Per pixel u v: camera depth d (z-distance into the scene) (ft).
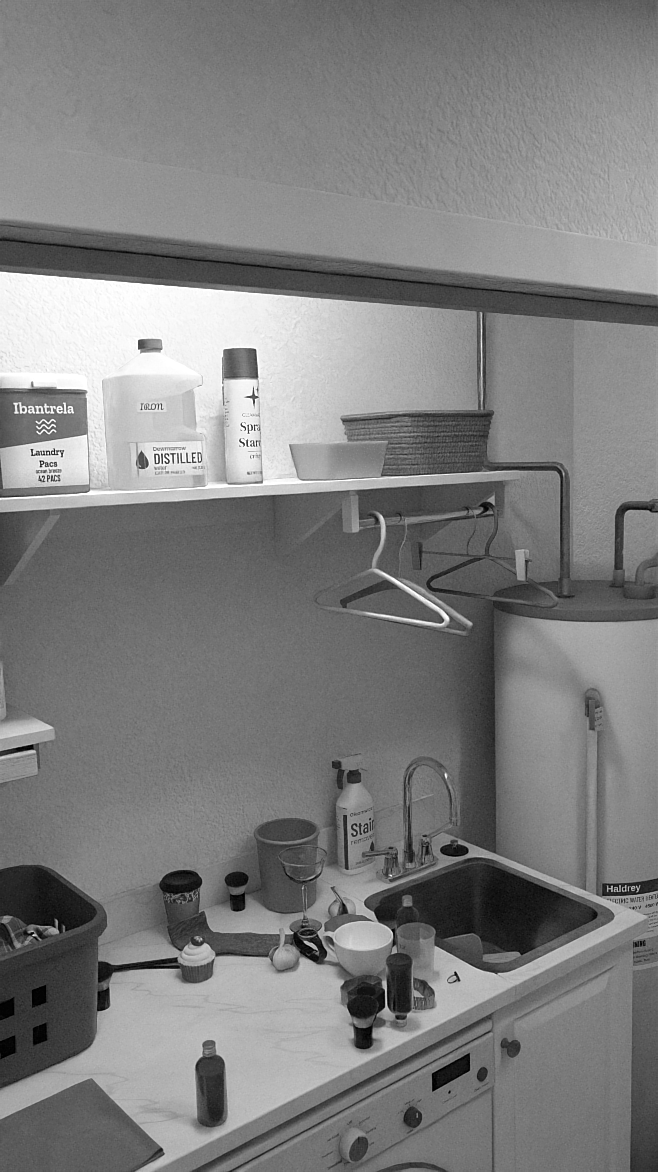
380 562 7.521
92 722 6.202
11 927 5.369
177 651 6.523
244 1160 4.682
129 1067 5.053
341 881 7.156
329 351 7.045
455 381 7.818
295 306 6.833
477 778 8.406
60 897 5.614
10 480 4.892
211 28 2.887
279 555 6.806
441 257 3.456
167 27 2.804
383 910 6.160
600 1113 6.498
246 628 6.837
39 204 2.588
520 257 3.694
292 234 3.073
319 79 3.130
